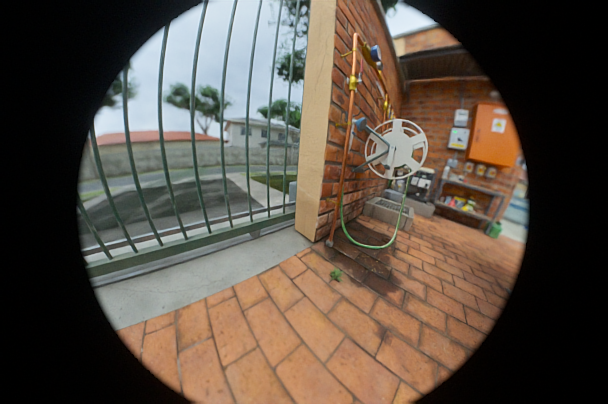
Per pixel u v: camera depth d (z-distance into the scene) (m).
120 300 0.188
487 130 0.674
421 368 0.147
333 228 0.686
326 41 0.369
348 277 0.512
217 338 0.231
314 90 0.514
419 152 1.557
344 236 0.850
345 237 0.838
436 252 0.646
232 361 0.188
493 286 0.284
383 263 0.592
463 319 0.223
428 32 0.710
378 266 0.573
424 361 0.160
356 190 0.983
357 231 0.925
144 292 0.261
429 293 0.375
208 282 0.404
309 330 0.298
